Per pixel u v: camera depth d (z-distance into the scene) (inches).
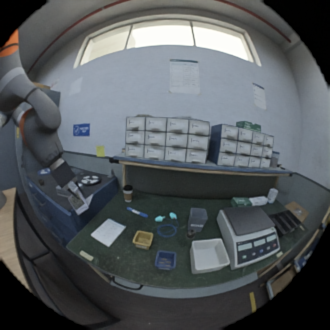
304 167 13.17
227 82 21.67
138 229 16.99
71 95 31.30
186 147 20.02
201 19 16.95
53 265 12.45
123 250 11.90
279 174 15.39
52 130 7.85
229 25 14.06
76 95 30.83
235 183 26.27
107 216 19.13
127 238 14.51
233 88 21.64
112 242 12.90
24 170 20.65
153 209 23.48
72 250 8.72
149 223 18.85
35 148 6.60
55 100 30.12
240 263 6.13
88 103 30.38
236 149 17.95
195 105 25.01
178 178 29.25
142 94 26.91
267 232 8.10
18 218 19.02
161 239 14.94
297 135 16.24
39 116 5.79
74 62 28.49
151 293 12.92
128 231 16.17
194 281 6.51
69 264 17.93
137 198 27.57
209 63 21.45
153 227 17.82
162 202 26.52
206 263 9.07
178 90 24.98
